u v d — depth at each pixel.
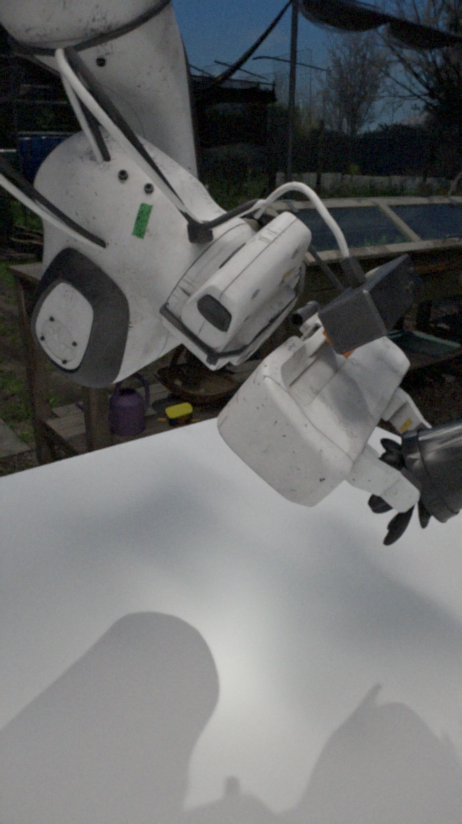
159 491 0.652
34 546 0.556
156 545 0.561
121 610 0.479
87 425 1.851
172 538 0.572
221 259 0.358
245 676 0.418
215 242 0.360
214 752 0.362
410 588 0.507
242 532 0.582
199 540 0.569
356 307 0.303
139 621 0.468
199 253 0.358
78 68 0.269
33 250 7.299
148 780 0.344
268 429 0.311
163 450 0.743
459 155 17.561
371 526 0.593
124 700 0.397
